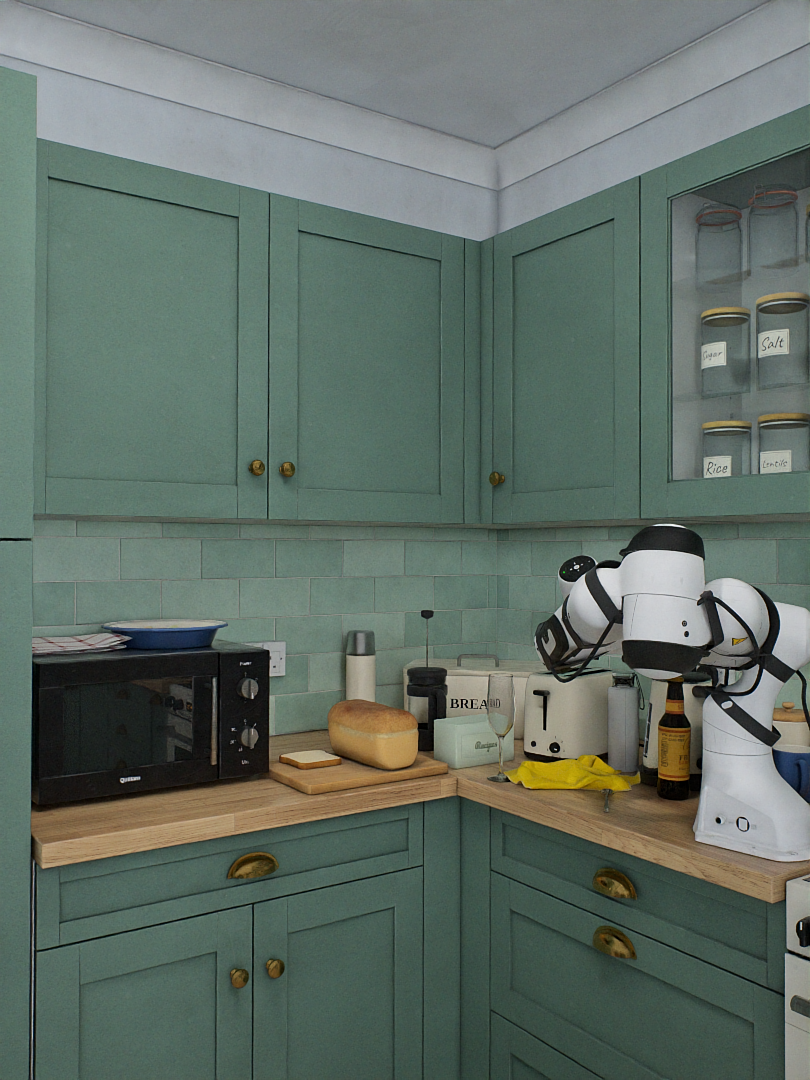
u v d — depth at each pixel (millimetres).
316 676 2543
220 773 1938
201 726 1916
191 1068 1745
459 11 2095
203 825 1712
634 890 1678
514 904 1940
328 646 2565
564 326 2210
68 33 2161
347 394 2236
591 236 2142
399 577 2696
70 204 1884
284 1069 1841
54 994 1603
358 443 2251
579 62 2313
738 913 1514
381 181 2682
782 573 2100
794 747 1890
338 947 1920
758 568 2150
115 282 1932
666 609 1319
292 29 2169
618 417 2059
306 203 2171
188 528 2347
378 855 1975
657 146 2409
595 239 2132
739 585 1368
